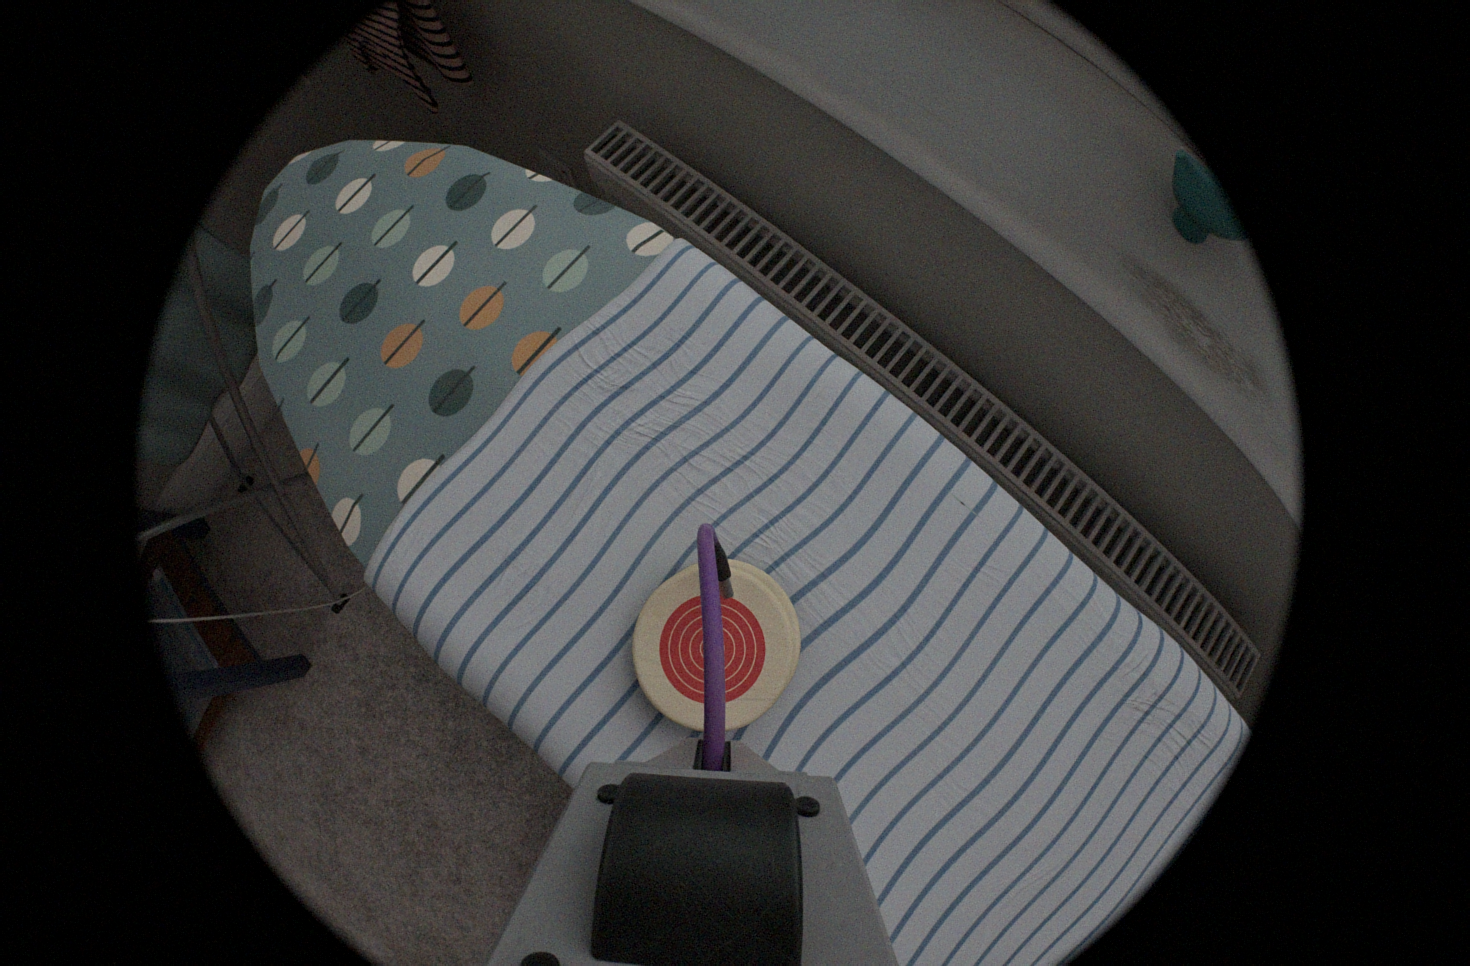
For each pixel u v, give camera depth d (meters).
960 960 0.300
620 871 0.075
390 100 1.020
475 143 1.089
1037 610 0.336
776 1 0.361
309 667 1.205
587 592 0.344
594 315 0.373
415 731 1.187
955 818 0.316
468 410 0.366
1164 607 0.477
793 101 0.420
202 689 0.867
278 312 0.383
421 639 0.349
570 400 0.364
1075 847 0.310
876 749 0.325
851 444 0.355
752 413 0.360
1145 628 0.337
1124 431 0.452
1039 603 0.336
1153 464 0.454
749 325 0.371
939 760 0.323
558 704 0.332
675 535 0.348
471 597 0.345
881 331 0.527
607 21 0.478
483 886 1.127
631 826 0.081
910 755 0.324
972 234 0.407
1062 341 0.427
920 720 0.327
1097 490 0.497
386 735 1.186
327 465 0.364
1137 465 0.472
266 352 0.383
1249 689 0.582
